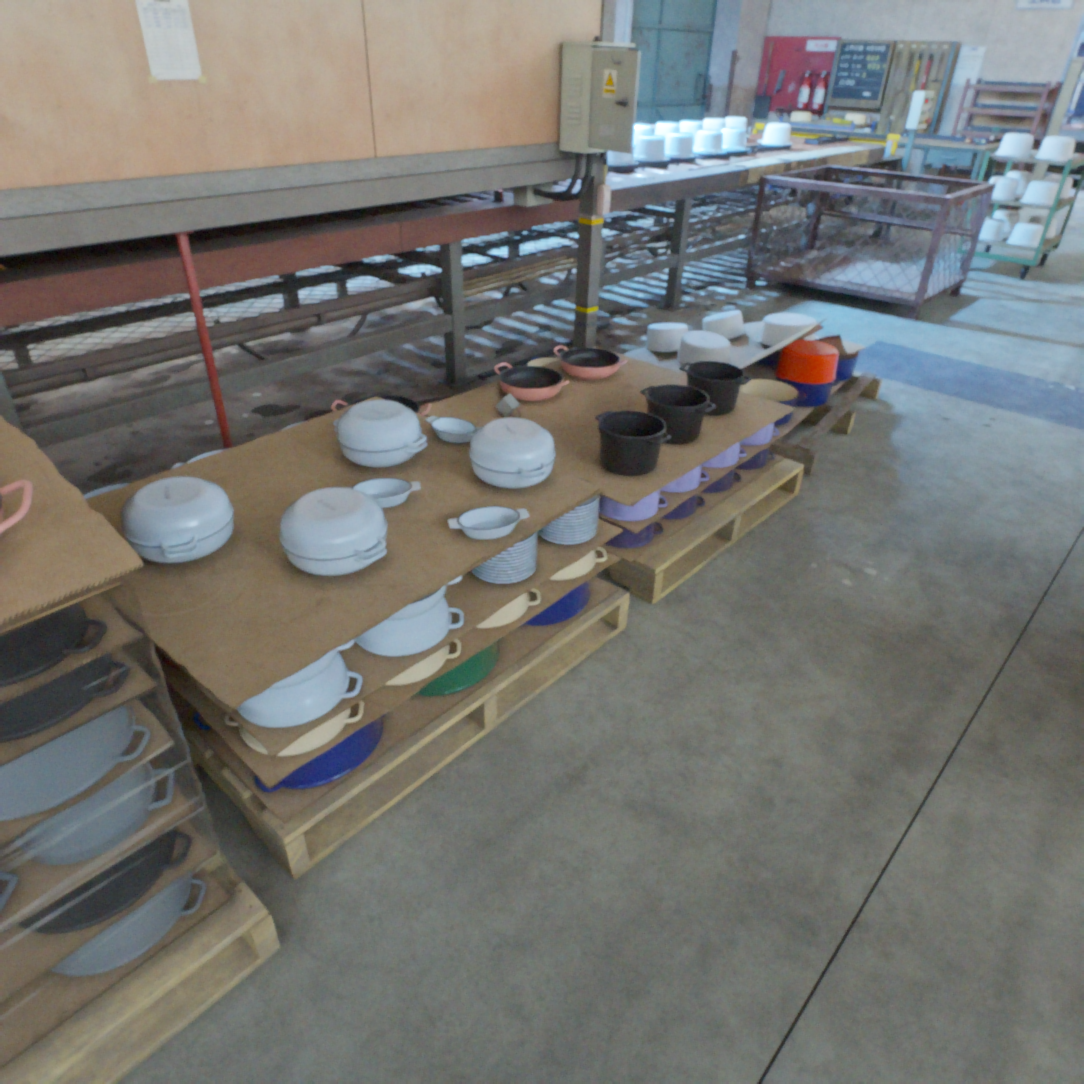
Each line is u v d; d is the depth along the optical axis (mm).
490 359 4648
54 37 2003
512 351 4767
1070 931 1604
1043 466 3461
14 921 1142
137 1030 1382
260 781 1699
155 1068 1349
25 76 1989
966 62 9336
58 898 1177
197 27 2238
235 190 2486
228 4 2275
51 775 1111
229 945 1516
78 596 1029
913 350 4804
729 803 1858
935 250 5081
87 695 1123
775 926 1598
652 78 9990
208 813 1797
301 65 2500
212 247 2917
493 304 4093
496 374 4269
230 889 1509
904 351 4783
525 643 2117
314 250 3171
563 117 3396
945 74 9386
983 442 3664
